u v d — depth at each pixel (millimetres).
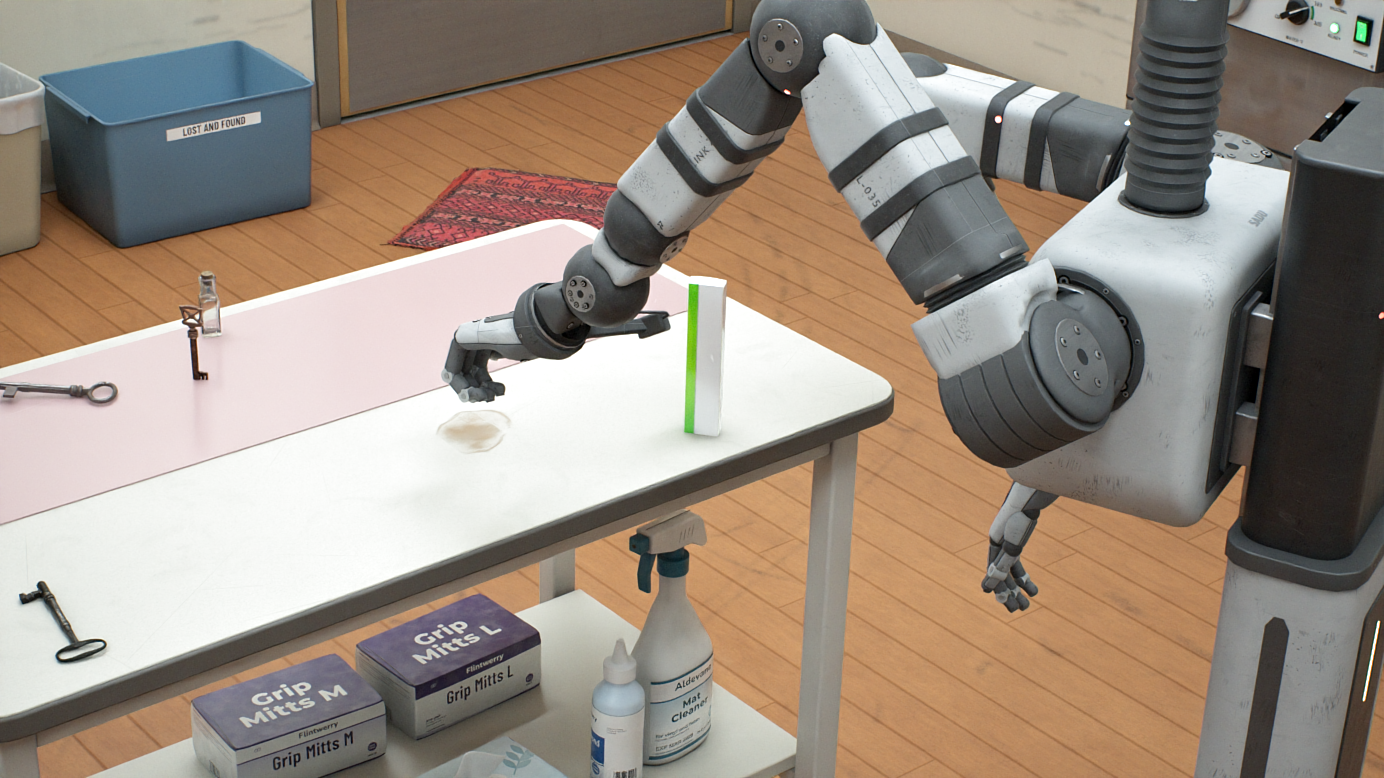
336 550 1975
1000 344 1663
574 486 2085
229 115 4381
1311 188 1678
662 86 5254
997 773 2978
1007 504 2245
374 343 2328
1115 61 4833
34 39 4480
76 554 1956
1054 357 1655
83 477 2070
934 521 3547
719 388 2154
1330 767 1870
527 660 2558
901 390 3937
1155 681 3175
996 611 3323
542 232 2589
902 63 1725
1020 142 2082
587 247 1907
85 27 4539
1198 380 1736
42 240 4393
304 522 2015
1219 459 1826
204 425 2163
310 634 1955
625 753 2369
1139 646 3252
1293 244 1705
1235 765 1877
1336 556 1786
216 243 4403
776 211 4621
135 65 4568
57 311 4118
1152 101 1775
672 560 2384
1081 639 3264
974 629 3280
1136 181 1813
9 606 1881
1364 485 1771
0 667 1803
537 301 1929
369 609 1932
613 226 1854
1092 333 1705
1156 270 1722
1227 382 1787
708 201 1823
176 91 4639
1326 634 1797
